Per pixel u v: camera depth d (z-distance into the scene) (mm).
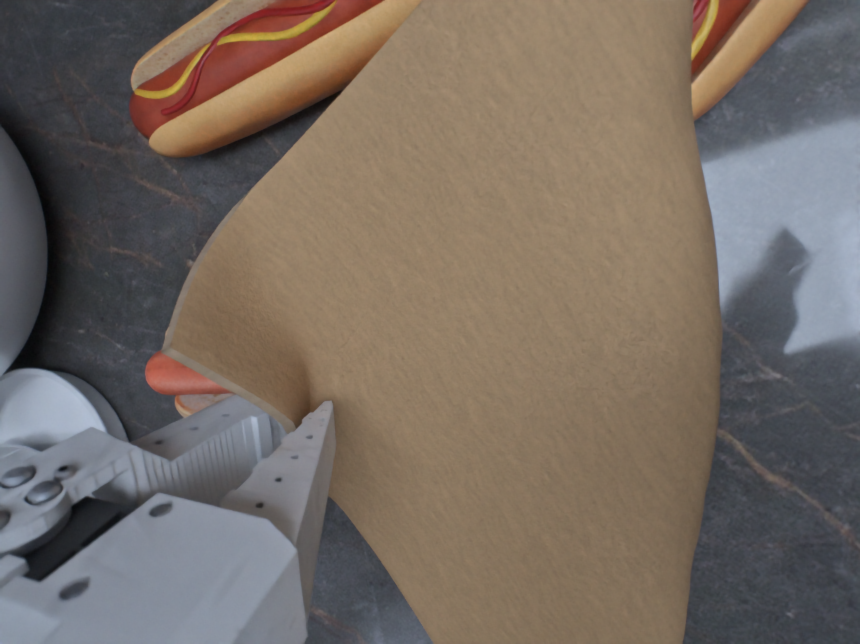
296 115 231
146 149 258
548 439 156
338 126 147
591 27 116
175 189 254
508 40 121
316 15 192
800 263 176
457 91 130
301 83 201
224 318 151
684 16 124
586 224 131
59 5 270
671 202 129
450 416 170
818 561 179
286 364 165
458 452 173
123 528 109
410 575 199
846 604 177
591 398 147
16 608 93
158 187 257
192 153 228
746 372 183
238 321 154
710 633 191
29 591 96
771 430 181
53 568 106
